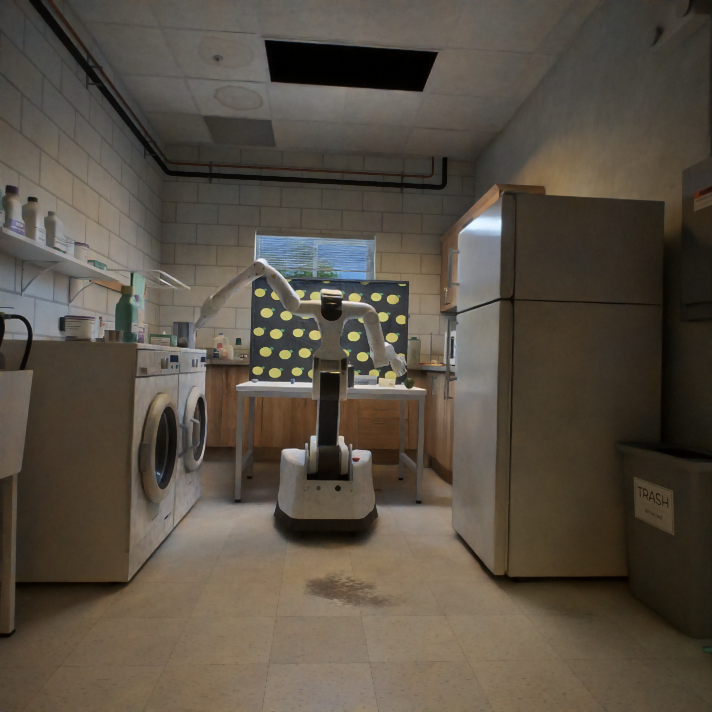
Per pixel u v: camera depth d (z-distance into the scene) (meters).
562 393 2.303
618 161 2.890
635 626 1.942
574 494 2.301
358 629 1.865
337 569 2.402
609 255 2.327
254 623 1.888
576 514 2.301
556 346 2.304
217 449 4.813
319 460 2.835
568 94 3.499
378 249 5.467
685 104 2.371
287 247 5.432
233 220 5.362
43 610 1.942
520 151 4.309
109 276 3.311
